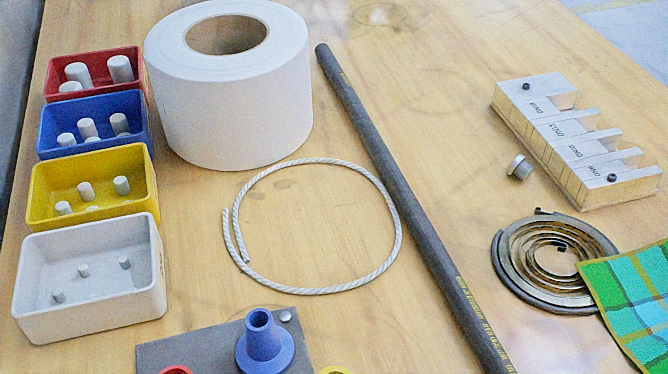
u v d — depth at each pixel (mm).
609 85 652
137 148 533
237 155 544
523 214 510
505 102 596
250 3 583
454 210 515
